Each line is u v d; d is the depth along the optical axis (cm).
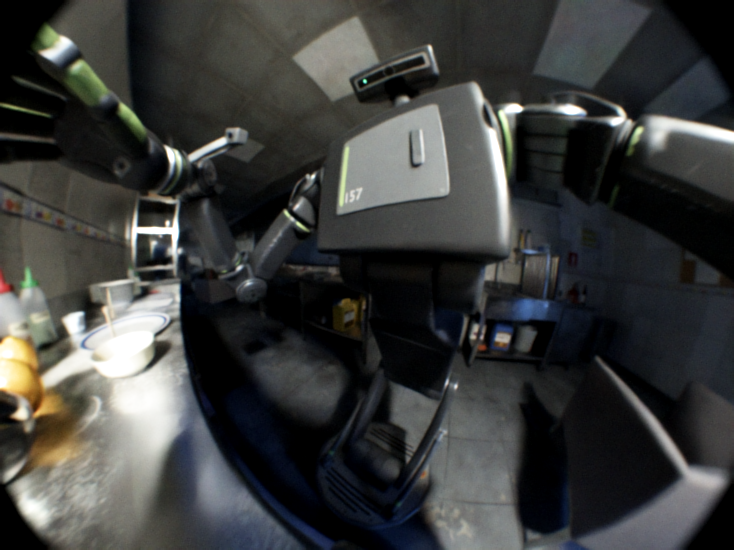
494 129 7.4
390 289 23.2
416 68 10.2
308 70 46.8
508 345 122.4
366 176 17.6
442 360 26.9
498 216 9.5
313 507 22.9
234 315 226.6
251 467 32.9
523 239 129.7
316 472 31.9
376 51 34.6
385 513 17.2
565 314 78.8
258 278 33.3
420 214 14.0
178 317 27.5
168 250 250.6
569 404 25.6
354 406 94.1
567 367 75.3
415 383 41.8
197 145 80.4
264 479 29.5
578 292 92.5
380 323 32.6
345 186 20.1
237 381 91.5
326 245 23.9
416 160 12.9
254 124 91.3
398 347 33.8
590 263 83.3
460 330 25.9
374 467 31.9
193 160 8.2
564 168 5.4
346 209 20.3
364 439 44.5
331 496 22.9
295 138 133.1
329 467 35.1
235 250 26.3
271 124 99.6
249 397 80.5
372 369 141.5
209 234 17.7
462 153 10.1
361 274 25.3
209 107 44.5
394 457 36.0
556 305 83.6
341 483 28.6
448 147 10.8
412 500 21.2
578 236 89.7
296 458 47.1
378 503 21.2
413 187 13.9
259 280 33.4
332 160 21.9
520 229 139.8
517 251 137.7
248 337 167.1
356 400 100.3
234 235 427.6
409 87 14.7
